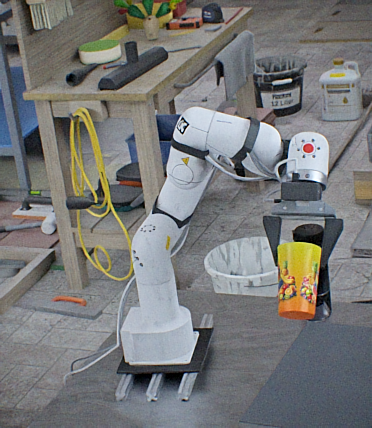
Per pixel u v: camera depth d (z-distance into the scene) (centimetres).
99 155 398.2
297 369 247.6
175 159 234.3
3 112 570.3
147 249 243.5
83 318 416.3
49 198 498.1
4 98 516.3
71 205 409.8
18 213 502.9
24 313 425.4
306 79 636.7
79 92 399.8
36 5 398.9
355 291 409.8
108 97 395.8
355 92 562.7
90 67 419.7
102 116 399.7
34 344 403.3
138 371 250.0
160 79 402.1
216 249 399.5
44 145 416.8
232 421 233.1
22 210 505.2
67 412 243.5
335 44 691.2
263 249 404.0
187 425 233.7
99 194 443.0
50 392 373.3
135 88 396.1
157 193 407.5
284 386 242.2
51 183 422.3
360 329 259.5
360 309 268.9
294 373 246.3
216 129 229.3
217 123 229.6
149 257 244.1
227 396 241.8
